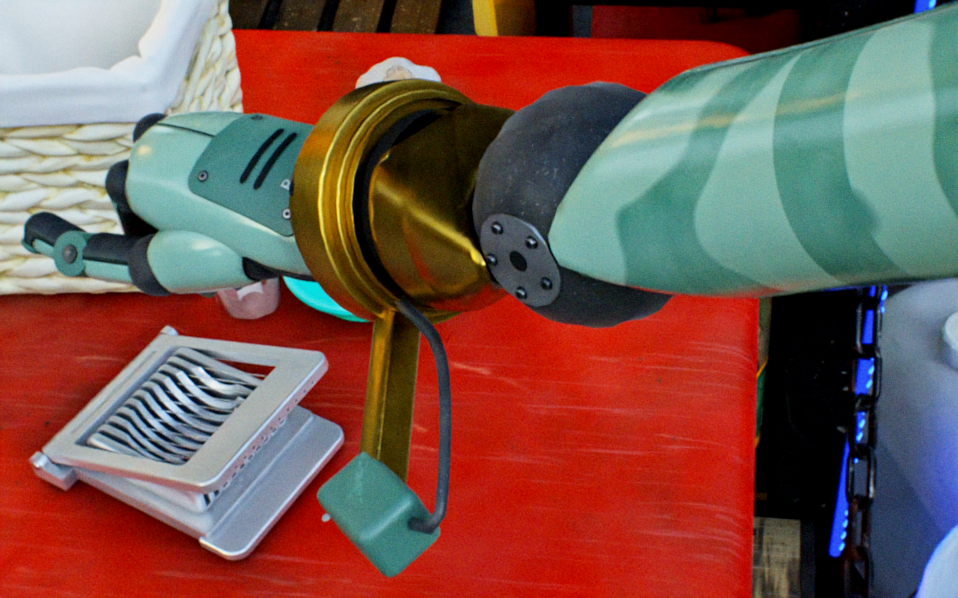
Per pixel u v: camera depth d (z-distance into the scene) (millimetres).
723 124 266
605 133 306
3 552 644
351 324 731
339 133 361
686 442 659
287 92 880
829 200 248
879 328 1052
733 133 264
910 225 238
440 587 612
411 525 336
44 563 638
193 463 605
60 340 739
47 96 656
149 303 754
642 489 641
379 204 348
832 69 249
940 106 226
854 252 252
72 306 757
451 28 1921
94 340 737
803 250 259
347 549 630
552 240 304
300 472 653
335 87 880
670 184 276
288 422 671
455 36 912
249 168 399
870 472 1025
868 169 239
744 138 261
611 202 288
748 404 680
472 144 352
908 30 240
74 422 672
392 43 909
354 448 671
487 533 631
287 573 624
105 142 679
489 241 320
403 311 367
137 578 628
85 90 653
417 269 346
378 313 373
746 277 276
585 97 315
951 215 230
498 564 618
